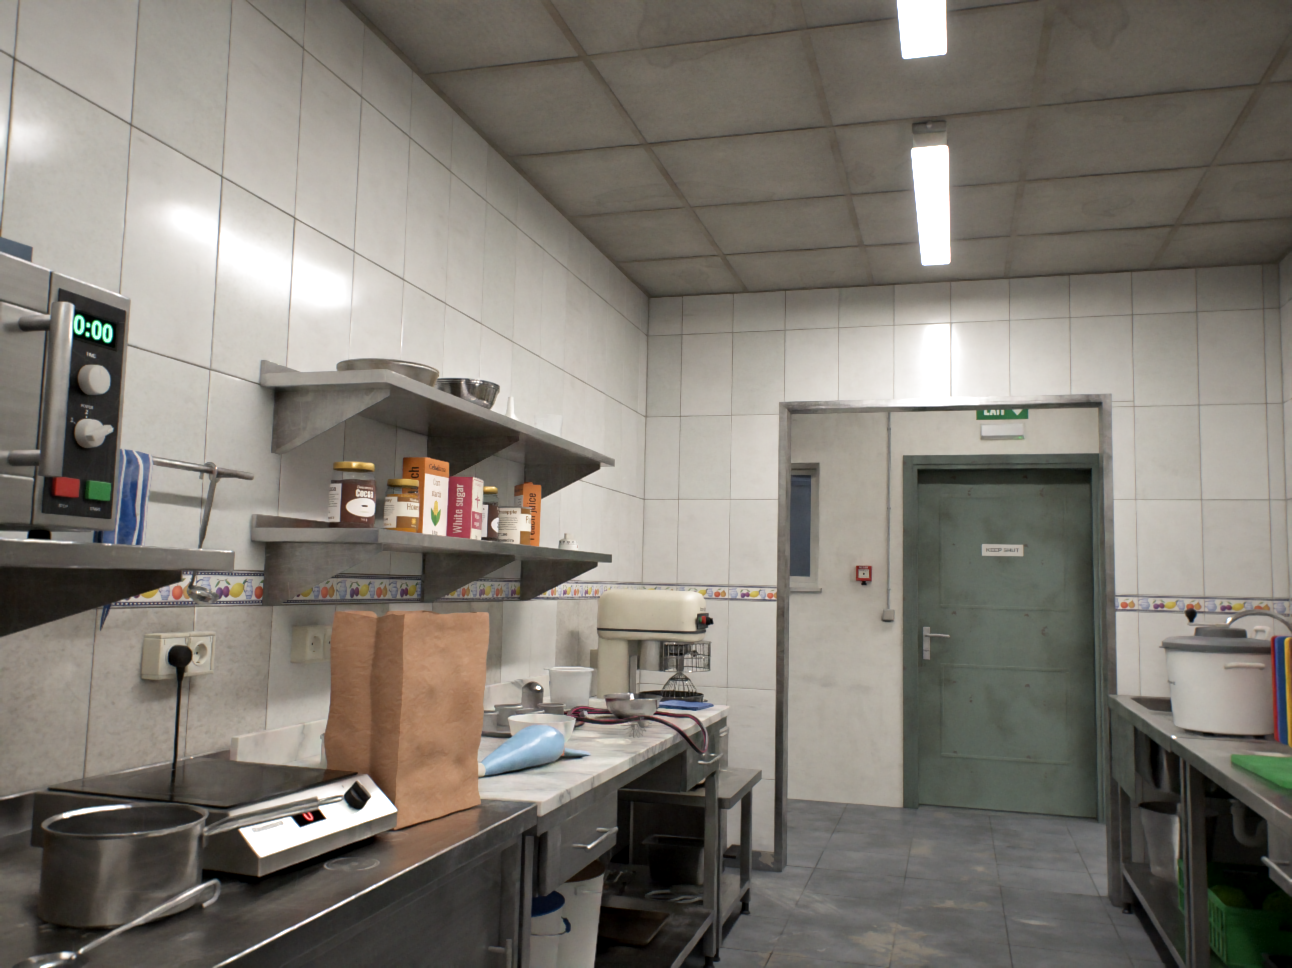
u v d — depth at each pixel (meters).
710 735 3.553
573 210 4.152
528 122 3.371
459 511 2.840
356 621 1.858
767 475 5.127
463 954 1.856
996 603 6.546
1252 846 3.986
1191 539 4.599
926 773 6.559
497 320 3.599
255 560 2.351
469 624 1.968
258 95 2.371
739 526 5.139
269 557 2.391
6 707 1.739
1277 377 4.571
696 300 5.312
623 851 4.938
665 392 5.308
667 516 5.242
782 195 3.943
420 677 1.833
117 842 1.267
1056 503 6.510
